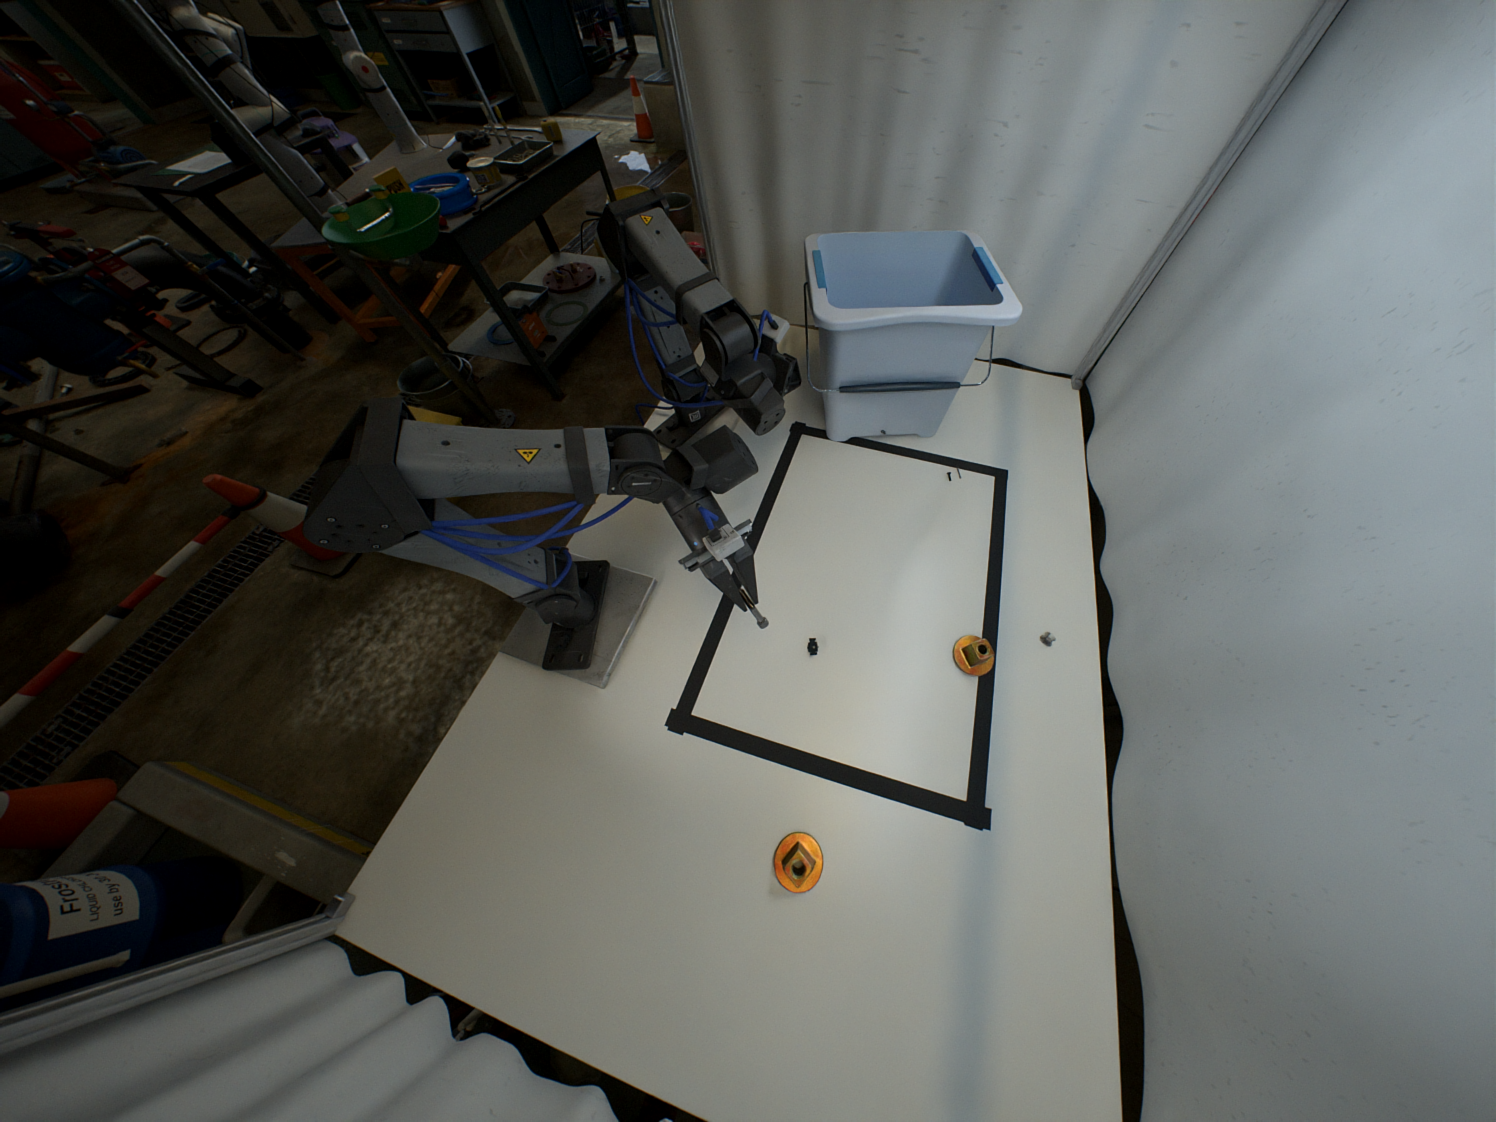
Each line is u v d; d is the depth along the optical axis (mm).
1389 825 300
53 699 1326
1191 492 597
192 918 961
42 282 1472
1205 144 650
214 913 999
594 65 5113
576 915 516
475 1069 412
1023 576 762
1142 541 669
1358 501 384
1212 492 550
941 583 755
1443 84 375
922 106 709
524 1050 935
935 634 707
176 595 1522
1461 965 244
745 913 519
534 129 1870
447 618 1484
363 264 1326
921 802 582
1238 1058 363
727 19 690
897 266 807
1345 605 363
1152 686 580
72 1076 295
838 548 792
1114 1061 449
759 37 695
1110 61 604
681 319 574
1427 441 338
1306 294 473
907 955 498
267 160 1075
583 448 422
